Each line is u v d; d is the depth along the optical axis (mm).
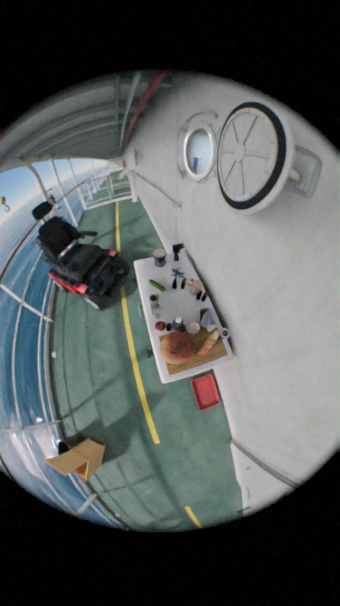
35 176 713
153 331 849
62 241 1211
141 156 1539
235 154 195
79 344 1393
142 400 1092
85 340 1420
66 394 1069
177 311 912
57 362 1262
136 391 1142
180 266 1116
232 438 758
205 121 206
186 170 641
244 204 273
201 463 630
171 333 766
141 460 695
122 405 1061
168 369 725
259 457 288
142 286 1026
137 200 3499
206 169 468
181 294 977
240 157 184
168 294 982
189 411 1013
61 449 503
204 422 930
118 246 2242
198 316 886
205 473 523
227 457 621
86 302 1566
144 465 653
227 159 254
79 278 1253
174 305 935
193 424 931
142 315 1564
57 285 1726
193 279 981
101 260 1407
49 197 1125
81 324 1524
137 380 1201
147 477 537
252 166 168
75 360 1292
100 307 1426
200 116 192
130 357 1325
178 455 729
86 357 1317
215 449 721
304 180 99
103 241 2375
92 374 1221
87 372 1229
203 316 798
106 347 1380
